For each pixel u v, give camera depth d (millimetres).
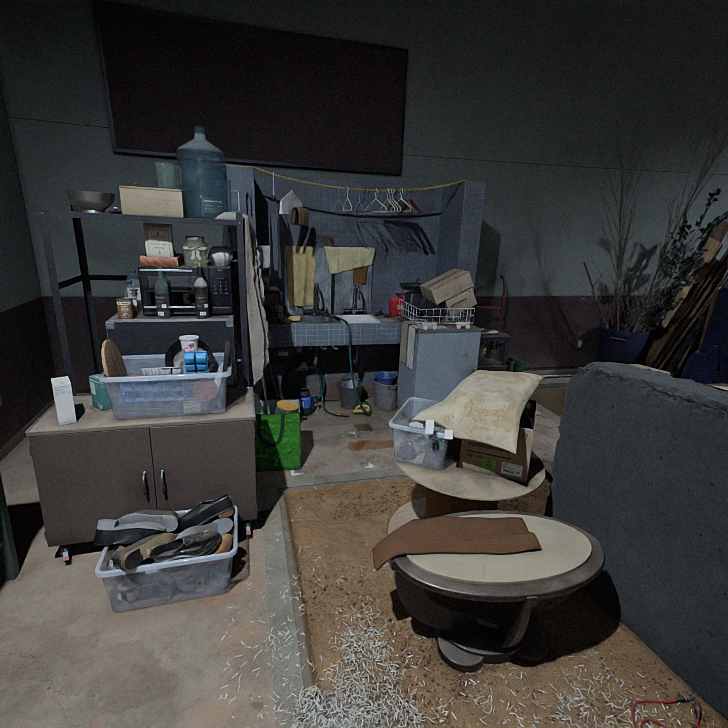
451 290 3693
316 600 2224
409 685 1850
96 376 2395
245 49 3872
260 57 3913
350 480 3187
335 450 3595
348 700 1768
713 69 5045
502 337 4423
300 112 4104
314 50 3997
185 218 2542
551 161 4885
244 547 2505
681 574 1899
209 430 2350
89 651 1908
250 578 2295
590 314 5558
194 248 2660
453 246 4122
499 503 3065
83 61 3681
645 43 4775
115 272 4152
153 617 2066
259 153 4114
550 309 5397
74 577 2279
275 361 4151
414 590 1908
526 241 5081
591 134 4910
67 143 3801
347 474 3259
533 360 5547
